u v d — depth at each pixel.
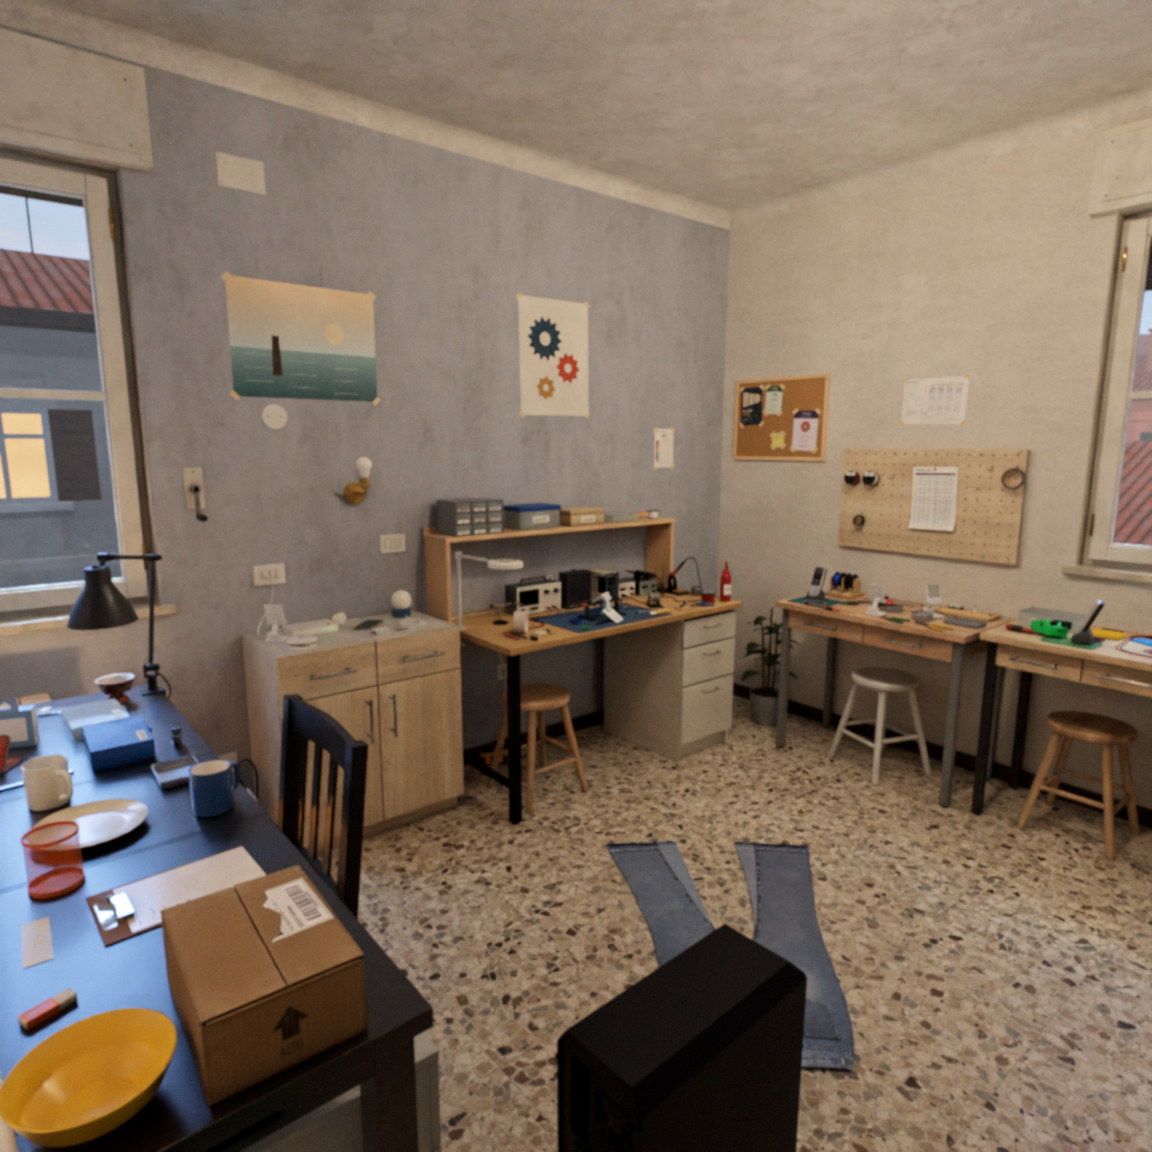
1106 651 2.710
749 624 4.470
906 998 2.078
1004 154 3.158
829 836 2.940
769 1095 1.462
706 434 4.382
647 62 2.549
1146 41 2.414
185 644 2.742
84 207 2.412
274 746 2.681
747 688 4.519
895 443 3.658
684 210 4.018
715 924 2.399
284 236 2.767
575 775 3.483
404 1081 1.050
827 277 3.839
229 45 2.444
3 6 2.182
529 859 2.775
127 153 2.393
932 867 2.725
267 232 2.729
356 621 3.075
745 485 4.381
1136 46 2.444
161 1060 0.881
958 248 3.339
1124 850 2.841
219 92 2.572
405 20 2.299
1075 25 2.323
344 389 2.986
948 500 3.465
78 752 1.833
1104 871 2.700
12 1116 0.789
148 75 2.438
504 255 3.366
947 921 2.415
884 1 2.198
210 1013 0.844
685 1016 1.352
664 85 2.712
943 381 3.450
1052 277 3.072
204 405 2.674
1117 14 2.263
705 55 2.503
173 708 2.141
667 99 2.821
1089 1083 1.801
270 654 2.598
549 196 3.475
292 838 1.810
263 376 2.786
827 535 4.001
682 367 4.181
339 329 2.941
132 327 2.535
